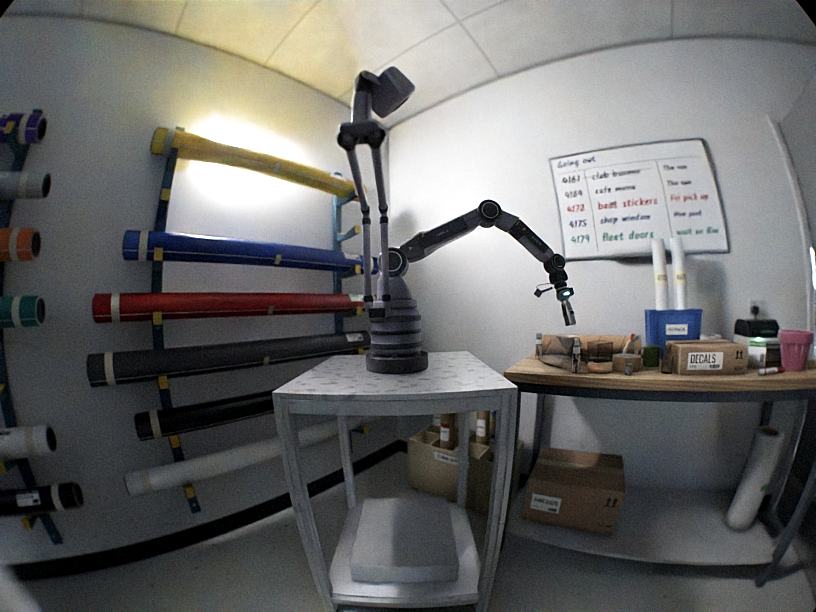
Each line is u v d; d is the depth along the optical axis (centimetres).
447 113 165.2
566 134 117.8
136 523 65.7
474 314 163.4
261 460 107.5
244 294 107.6
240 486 110.6
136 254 70.9
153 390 85.0
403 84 38.1
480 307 160.7
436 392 60.1
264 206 127.0
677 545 51.9
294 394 60.7
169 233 80.8
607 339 97.4
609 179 106.4
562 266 81.0
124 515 62.5
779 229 48.9
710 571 37.6
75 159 50.6
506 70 128.6
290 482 61.3
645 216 97.3
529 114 129.3
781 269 50.7
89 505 50.9
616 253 109.0
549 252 81.9
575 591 61.9
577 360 78.9
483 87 145.2
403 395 60.1
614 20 67.2
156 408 85.1
